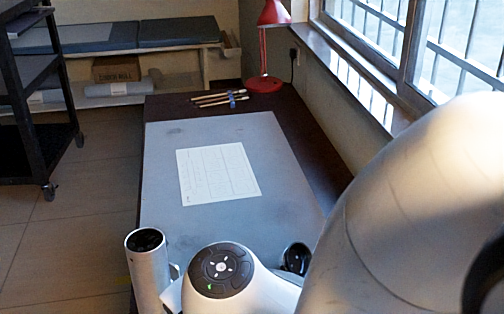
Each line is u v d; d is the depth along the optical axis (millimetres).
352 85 1408
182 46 3142
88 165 2966
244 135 1668
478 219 221
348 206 298
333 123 1619
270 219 1246
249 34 3261
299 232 1196
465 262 237
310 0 1994
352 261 292
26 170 2562
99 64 3417
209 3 3618
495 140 220
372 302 291
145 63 3771
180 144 1621
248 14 3213
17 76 2232
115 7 3519
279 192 1354
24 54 2810
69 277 2112
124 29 3316
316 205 1295
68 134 2912
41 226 2438
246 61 3542
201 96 1996
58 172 2901
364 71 1489
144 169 1483
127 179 2812
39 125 3047
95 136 3311
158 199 1339
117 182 2786
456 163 224
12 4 2295
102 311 1937
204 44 3160
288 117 1795
